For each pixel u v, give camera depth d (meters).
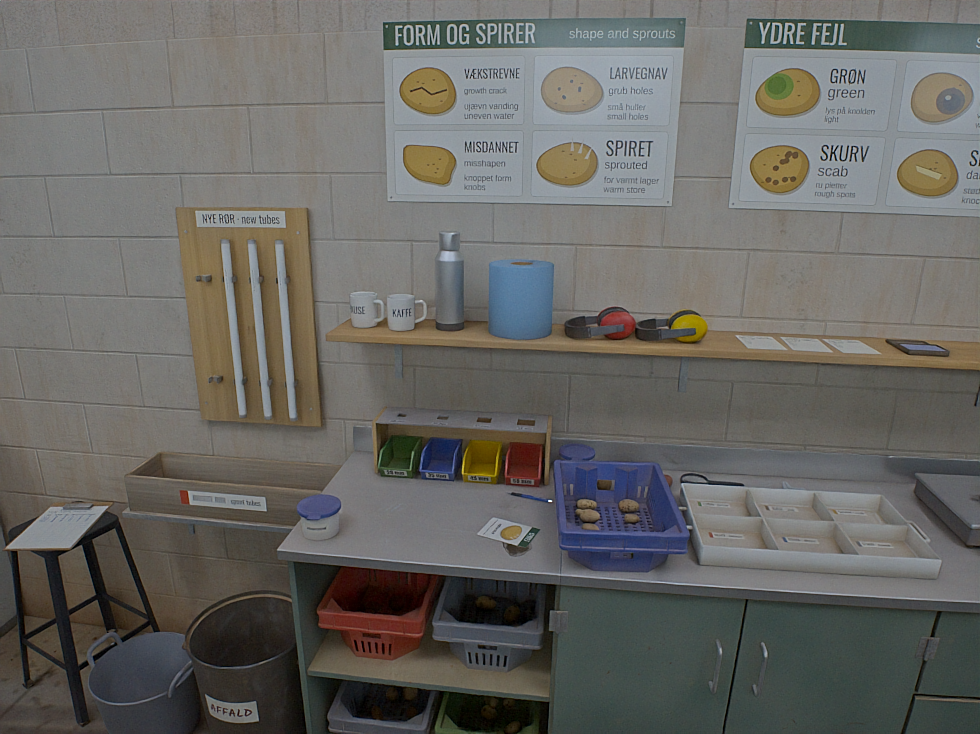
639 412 2.066
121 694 2.195
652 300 1.956
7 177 2.109
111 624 2.602
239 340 2.140
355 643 1.889
